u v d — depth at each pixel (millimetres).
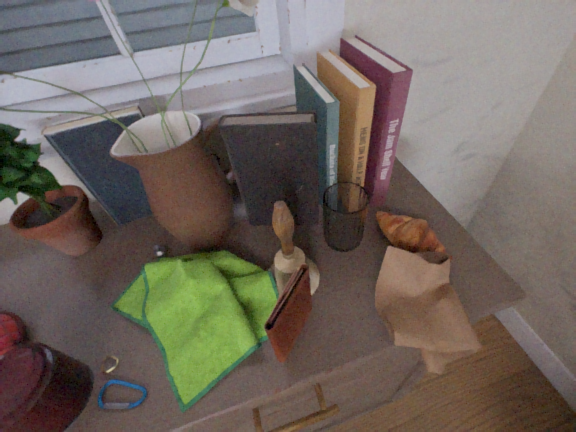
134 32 2012
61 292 444
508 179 987
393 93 364
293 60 538
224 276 431
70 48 1961
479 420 974
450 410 998
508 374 1060
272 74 544
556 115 790
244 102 533
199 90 523
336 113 368
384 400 905
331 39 522
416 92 675
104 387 343
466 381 1054
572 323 907
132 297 425
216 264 419
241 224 515
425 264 358
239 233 501
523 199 953
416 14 550
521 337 1105
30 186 396
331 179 448
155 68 548
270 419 505
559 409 979
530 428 950
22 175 368
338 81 404
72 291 444
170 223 410
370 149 459
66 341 390
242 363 355
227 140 380
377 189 487
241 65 577
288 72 550
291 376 341
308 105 431
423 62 626
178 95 518
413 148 803
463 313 359
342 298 404
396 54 593
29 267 482
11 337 376
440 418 985
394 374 628
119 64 526
